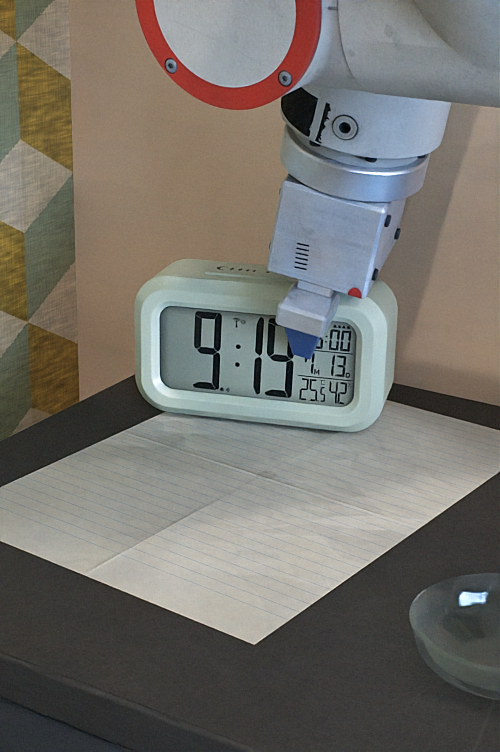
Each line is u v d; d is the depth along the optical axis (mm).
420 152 644
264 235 826
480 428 741
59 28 848
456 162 749
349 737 481
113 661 523
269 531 625
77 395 940
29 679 521
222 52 517
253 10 503
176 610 559
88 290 910
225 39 514
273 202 816
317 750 474
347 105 624
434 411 764
